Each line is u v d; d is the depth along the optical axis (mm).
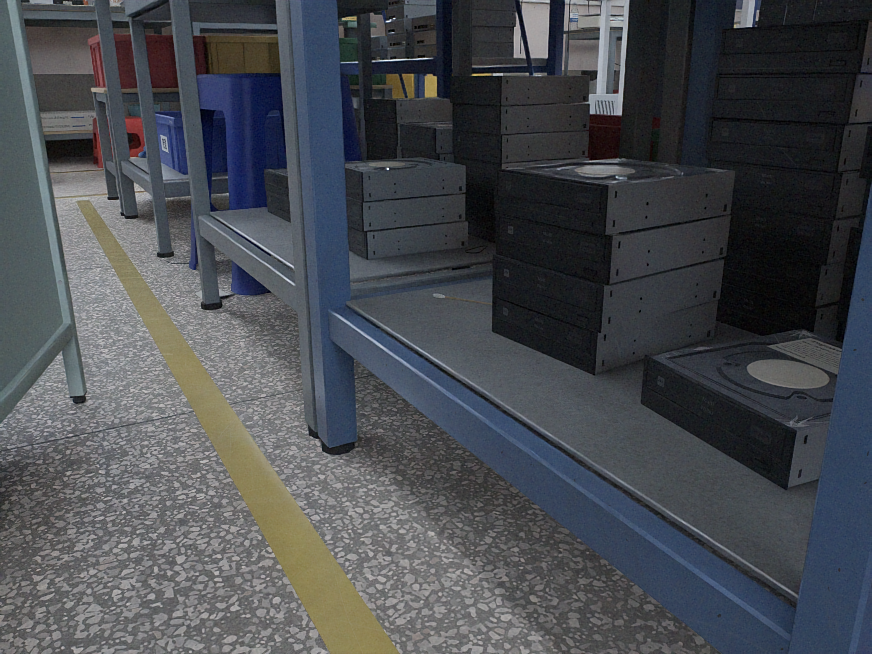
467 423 617
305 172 844
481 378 657
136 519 810
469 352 719
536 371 672
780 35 686
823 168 674
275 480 884
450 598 683
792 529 436
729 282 784
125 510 827
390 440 980
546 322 700
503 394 624
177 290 1681
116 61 2386
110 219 2534
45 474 903
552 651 619
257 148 1589
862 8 3197
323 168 830
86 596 690
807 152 684
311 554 746
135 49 1822
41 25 4228
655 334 697
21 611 671
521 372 670
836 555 326
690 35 1092
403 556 743
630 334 677
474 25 2096
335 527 792
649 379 588
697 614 414
